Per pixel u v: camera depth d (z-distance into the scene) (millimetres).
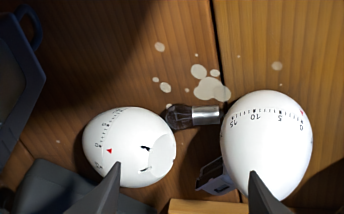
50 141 415
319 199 408
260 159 264
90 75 336
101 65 326
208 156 389
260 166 263
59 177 434
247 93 320
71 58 326
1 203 454
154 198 463
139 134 307
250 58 295
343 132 334
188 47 297
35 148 429
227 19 274
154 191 452
